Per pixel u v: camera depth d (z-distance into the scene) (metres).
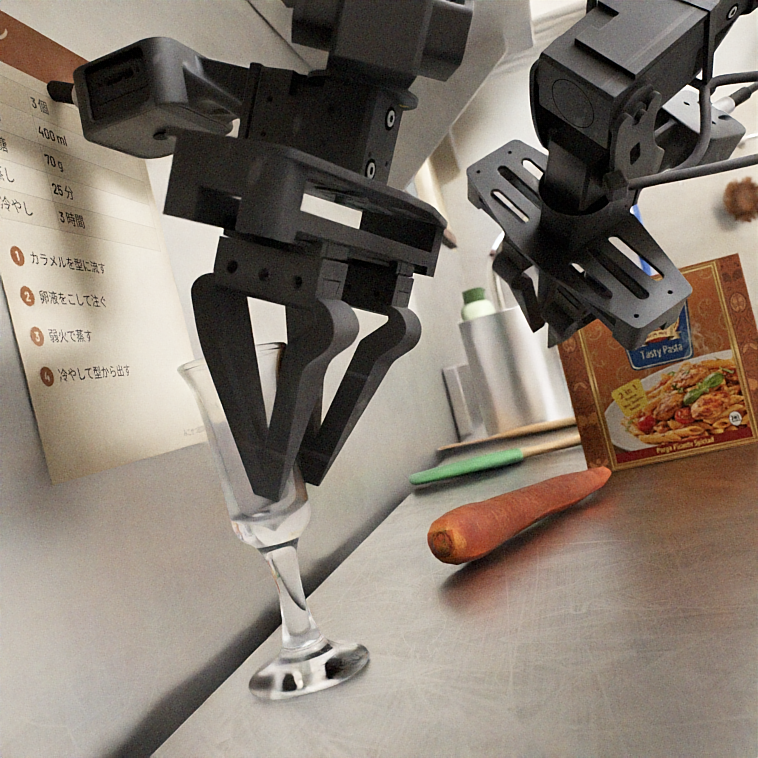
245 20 0.620
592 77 0.353
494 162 0.491
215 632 0.354
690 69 0.377
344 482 0.582
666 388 0.554
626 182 0.380
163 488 0.341
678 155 0.444
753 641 0.237
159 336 0.367
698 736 0.192
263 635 0.398
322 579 0.494
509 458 0.713
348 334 0.255
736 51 1.562
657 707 0.211
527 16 0.795
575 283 0.442
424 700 0.253
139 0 0.437
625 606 0.292
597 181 0.409
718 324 0.543
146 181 0.392
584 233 0.445
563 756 0.198
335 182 0.255
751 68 1.557
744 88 0.473
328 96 0.271
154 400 0.349
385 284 0.307
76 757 0.253
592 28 0.361
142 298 0.361
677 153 0.443
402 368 0.876
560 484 0.471
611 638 0.266
